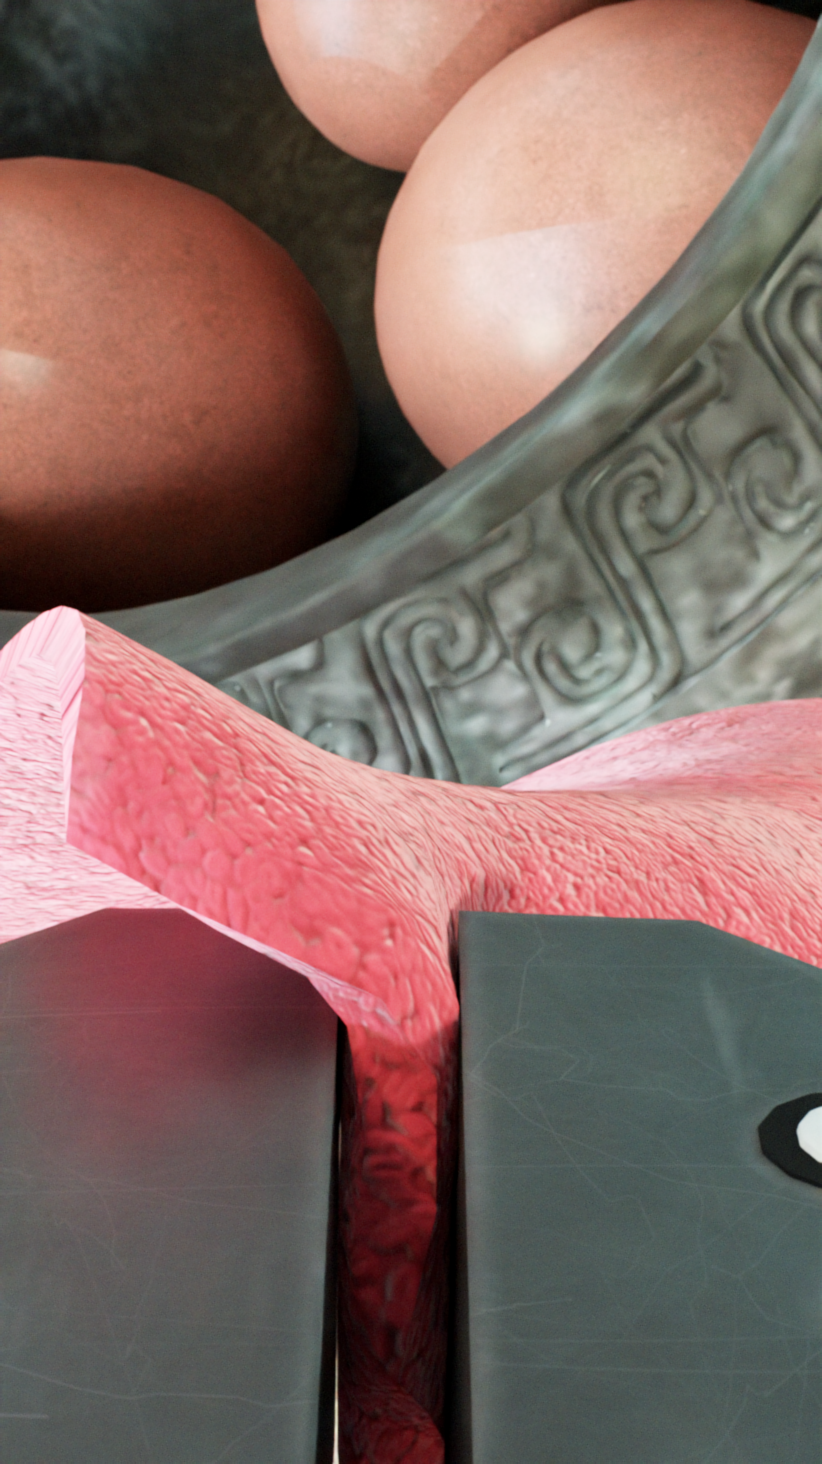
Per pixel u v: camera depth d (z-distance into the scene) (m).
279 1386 0.107
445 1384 0.137
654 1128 0.124
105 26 0.445
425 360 0.353
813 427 0.311
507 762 0.324
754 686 0.322
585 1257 0.115
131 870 0.132
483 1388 0.107
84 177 0.379
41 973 0.136
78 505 0.369
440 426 0.358
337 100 0.384
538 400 0.340
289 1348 0.109
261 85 0.446
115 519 0.371
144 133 0.447
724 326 0.305
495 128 0.343
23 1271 0.113
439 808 0.151
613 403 0.289
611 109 0.334
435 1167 0.131
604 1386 0.107
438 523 0.292
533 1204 0.118
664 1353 0.109
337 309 0.430
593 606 0.315
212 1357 0.108
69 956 0.138
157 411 0.369
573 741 0.323
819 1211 0.118
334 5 0.379
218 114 0.446
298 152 0.441
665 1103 0.126
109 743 0.133
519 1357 0.109
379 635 0.317
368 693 0.321
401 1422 0.136
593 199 0.332
